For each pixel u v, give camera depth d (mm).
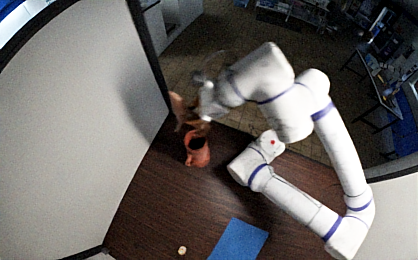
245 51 2780
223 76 330
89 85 430
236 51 2775
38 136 288
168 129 1119
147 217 848
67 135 402
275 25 3420
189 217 854
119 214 847
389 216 426
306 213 431
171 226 827
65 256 407
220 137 1084
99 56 418
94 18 321
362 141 1879
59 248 377
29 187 264
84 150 500
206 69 2538
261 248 746
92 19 316
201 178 962
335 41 3361
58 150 375
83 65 373
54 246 349
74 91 379
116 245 746
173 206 884
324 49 3034
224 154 1030
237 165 730
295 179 932
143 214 856
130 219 836
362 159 1738
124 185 886
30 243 227
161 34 2506
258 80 282
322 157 1810
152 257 728
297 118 282
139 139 901
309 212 425
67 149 414
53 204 368
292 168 968
